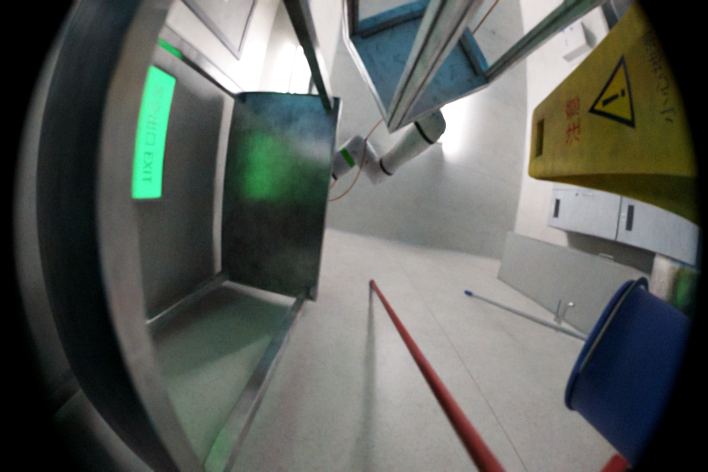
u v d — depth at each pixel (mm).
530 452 255
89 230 55
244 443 269
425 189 2564
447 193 2569
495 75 447
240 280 797
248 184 735
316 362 537
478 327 847
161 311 408
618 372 103
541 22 224
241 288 827
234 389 376
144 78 66
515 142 2434
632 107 98
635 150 110
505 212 2599
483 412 402
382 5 2150
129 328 77
